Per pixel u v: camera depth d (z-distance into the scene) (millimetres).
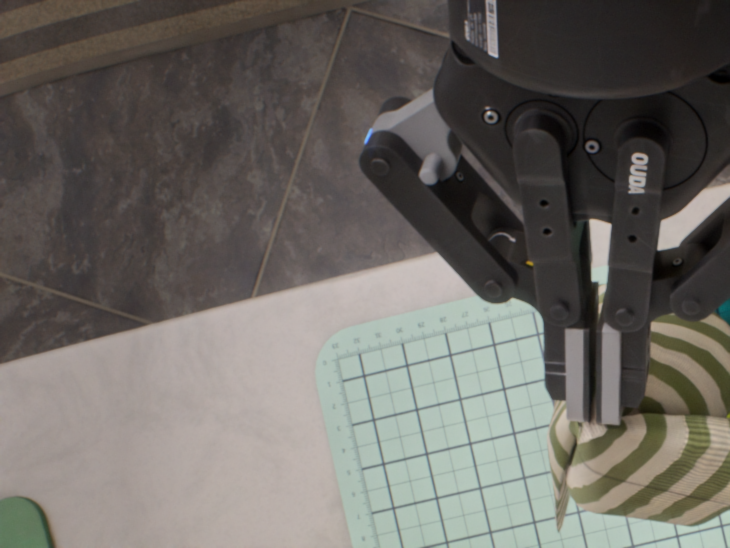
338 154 1855
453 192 442
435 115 425
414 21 1857
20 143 1859
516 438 933
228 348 938
